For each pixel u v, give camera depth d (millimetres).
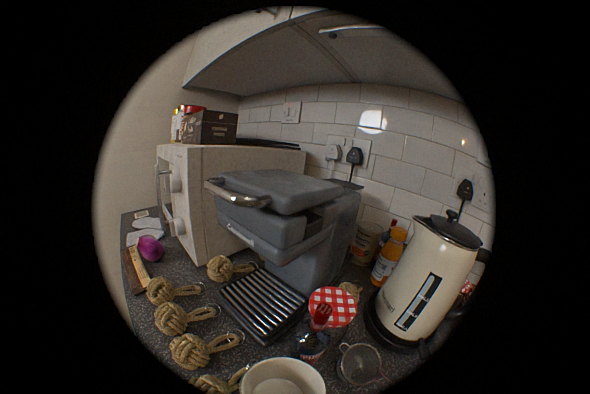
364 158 455
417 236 220
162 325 158
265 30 205
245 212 171
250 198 132
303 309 273
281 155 432
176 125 433
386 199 447
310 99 525
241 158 341
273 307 250
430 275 177
